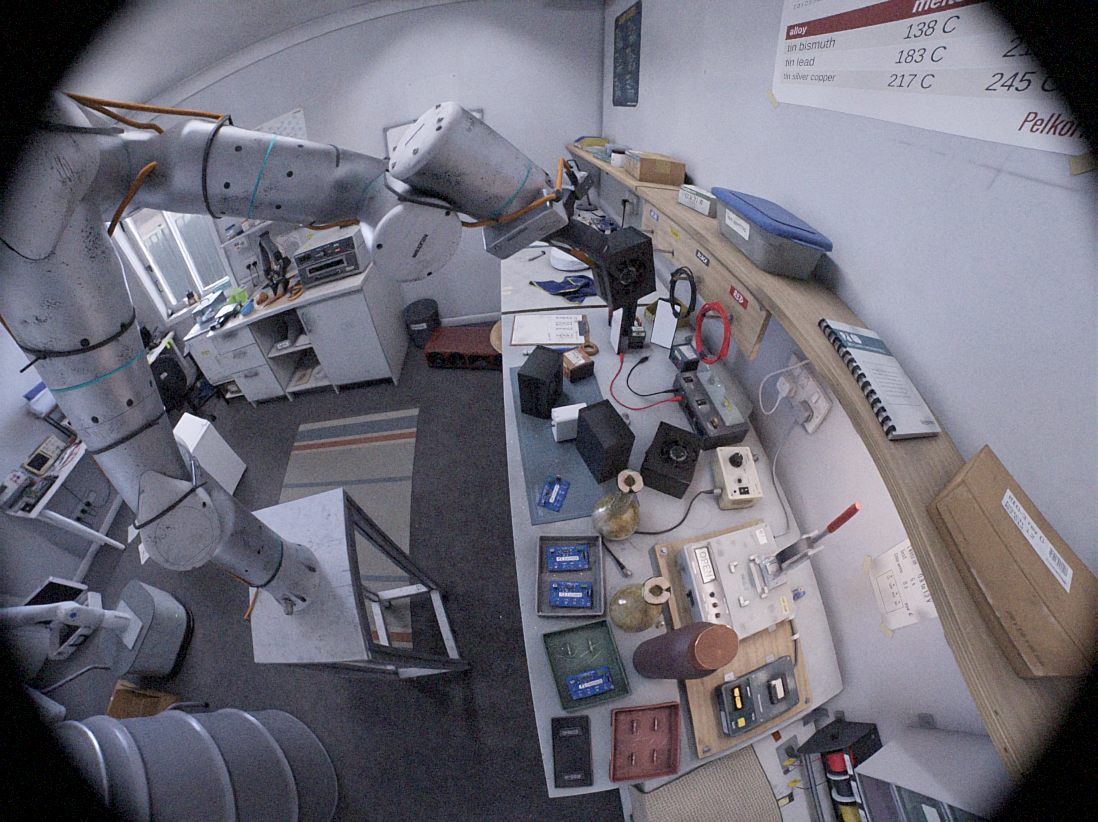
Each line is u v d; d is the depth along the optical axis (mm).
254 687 810
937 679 181
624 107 1186
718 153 693
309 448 1807
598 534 638
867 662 325
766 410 763
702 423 741
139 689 503
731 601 477
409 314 2322
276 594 436
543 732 387
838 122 290
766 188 569
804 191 457
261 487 1597
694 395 793
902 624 277
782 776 314
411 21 843
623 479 529
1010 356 147
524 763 823
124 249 1042
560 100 1420
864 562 407
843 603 441
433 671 985
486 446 1849
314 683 929
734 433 727
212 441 1348
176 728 300
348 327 1742
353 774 665
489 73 1221
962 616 113
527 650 493
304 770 534
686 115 757
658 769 321
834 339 345
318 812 455
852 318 412
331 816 497
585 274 1286
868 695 291
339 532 607
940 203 188
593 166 1791
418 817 584
